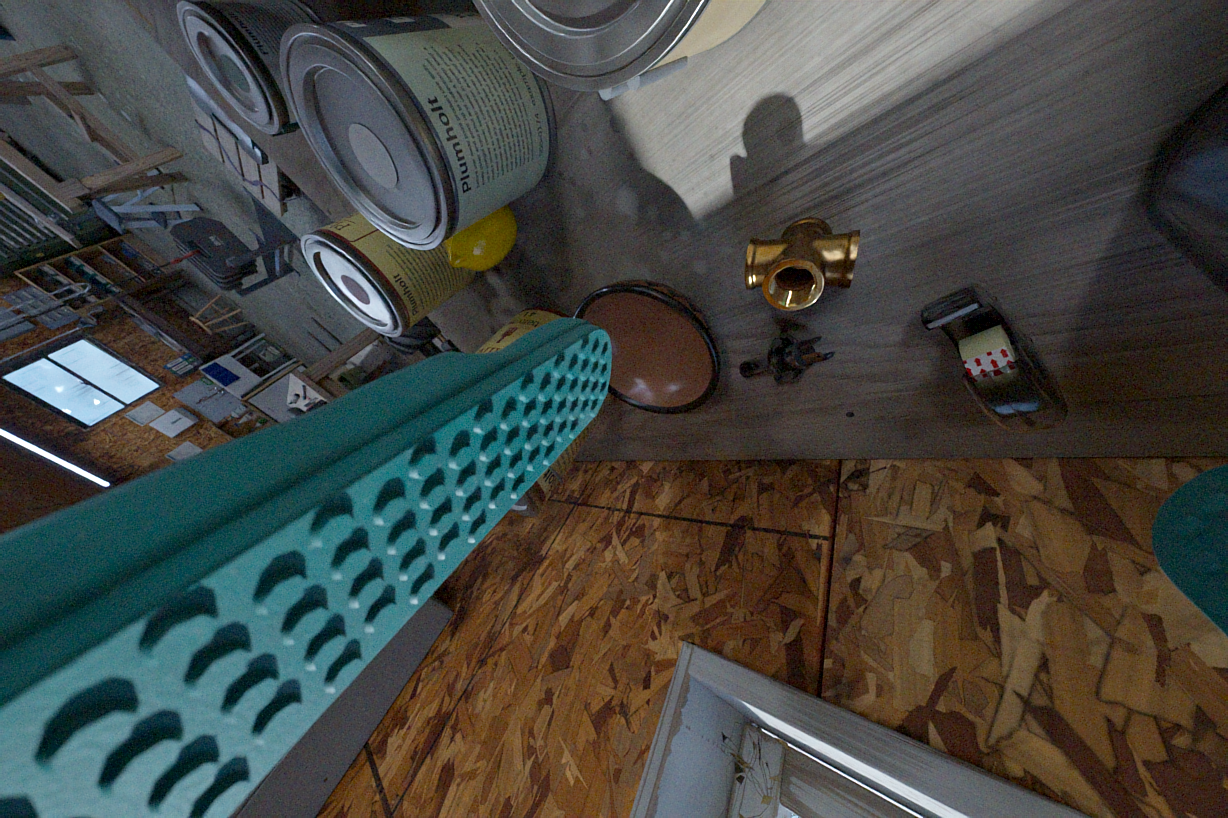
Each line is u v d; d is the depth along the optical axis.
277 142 0.425
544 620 0.462
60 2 1.954
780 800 0.303
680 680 0.312
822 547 0.329
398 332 0.365
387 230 0.251
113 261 4.528
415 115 0.178
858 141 0.197
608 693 0.345
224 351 5.204
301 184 0.464
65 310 4.248
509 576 0.574
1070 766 0.182
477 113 0.206
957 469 0.311
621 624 0.392
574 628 0.425
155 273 4.754
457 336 0.566
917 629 0.252
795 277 0.236
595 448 0.631
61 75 2.522
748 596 0.335
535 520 0.651
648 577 0.417
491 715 0.404
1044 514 0.257
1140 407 0.226
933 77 0.169
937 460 0.326
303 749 0.442
